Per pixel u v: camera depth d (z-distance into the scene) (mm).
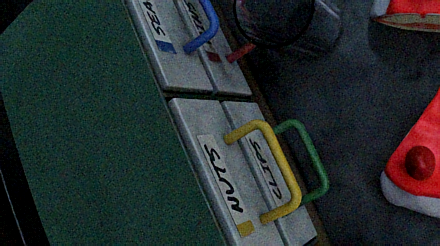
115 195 317
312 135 428
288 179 300
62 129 347
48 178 353
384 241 384
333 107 419
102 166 324
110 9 328
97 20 334
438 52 370
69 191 340
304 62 436
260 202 322
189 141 295
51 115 354
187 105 311
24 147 371
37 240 501
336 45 421
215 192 284
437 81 370
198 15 403
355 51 411
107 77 326
